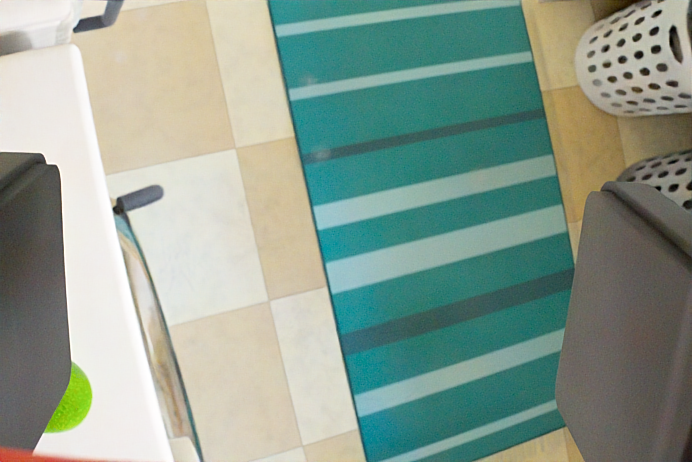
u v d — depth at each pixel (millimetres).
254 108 1601
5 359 79
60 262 99
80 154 554
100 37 1499
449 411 1736
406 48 1705
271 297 1612
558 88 1841
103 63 1501
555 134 1837
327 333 1650
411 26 1710
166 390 762
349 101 1662
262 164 1607
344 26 1659
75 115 553
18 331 83
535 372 1810
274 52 1615
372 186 1678
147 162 1530
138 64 1524
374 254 1679
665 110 1716
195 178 1562
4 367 79
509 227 1787
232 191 1586
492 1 1777
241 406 1590
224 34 1581
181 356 1551
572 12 1858
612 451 85
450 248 1737
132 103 1520
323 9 1644
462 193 1748
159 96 1538
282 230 1620
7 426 80
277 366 1615
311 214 1638
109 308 561
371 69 1678
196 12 1562
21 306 84
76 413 501
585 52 1808
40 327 91
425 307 1717
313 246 1641
